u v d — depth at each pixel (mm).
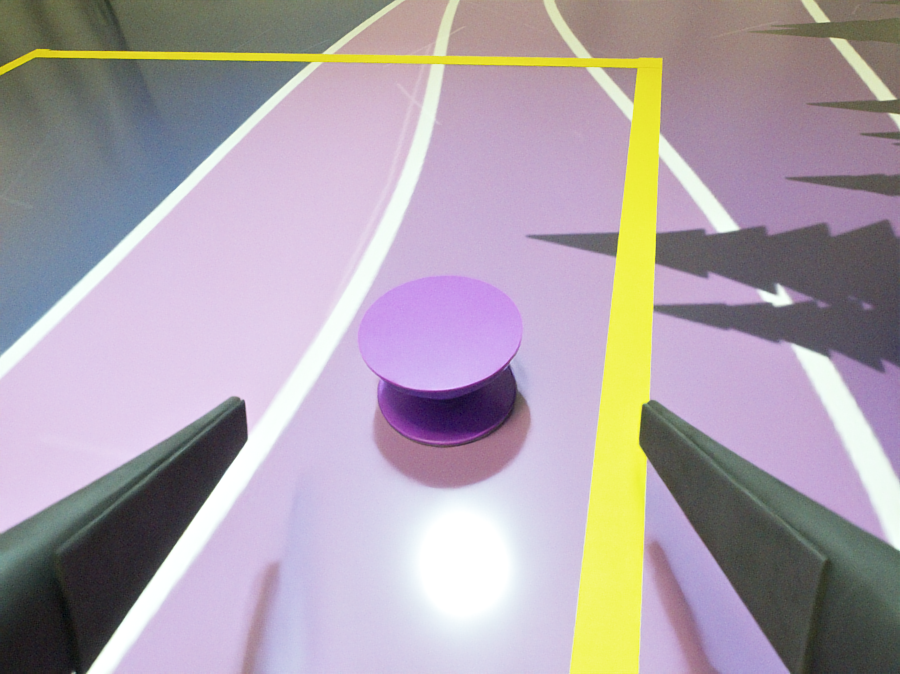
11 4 689
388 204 308
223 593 166
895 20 437
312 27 534
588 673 145
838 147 314
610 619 153
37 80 490
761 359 213
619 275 252
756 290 239
